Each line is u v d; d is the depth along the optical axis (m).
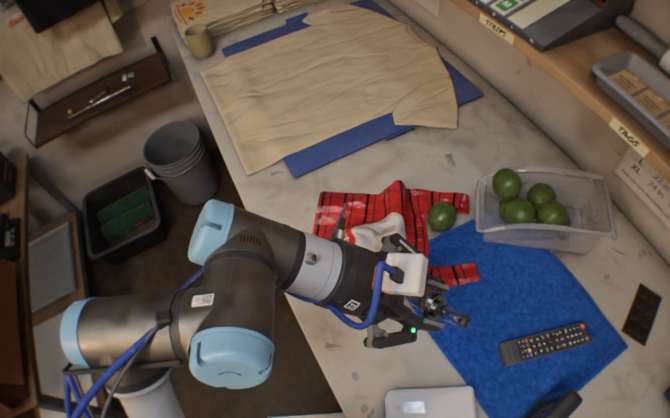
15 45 1.109
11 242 1.236
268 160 0.988
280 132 1.023
